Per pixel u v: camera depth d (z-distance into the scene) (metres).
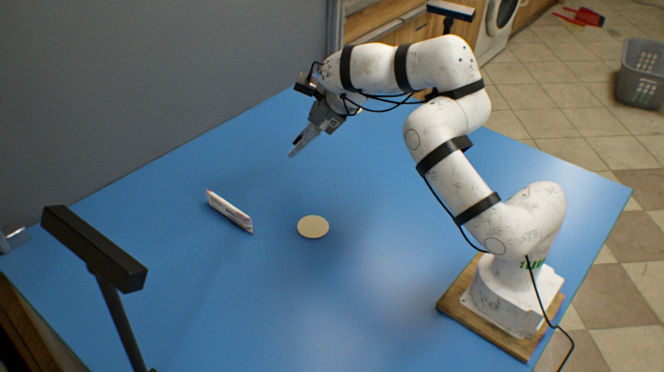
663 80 2.944
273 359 0.882
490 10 3.063
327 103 1.046
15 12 0.897
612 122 2.991
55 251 1.052
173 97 1.255
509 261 0.868
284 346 0.902
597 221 1.173
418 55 0.834
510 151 1.371
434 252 1.084
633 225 2.329
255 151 1.335
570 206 1.210
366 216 1.161
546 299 0.888
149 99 1.202
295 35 1.511
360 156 1.333
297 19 1.487
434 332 0.933
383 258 1.066
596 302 1.990
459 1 2.693
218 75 1.340
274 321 0.940
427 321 0.951
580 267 1.065
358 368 0.874
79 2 0.976
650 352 1.828
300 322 0.941
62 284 0.989
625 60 3.368
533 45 3.763
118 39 1.073
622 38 3.910
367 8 2.032
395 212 1.175
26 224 1.094
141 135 1.230
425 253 1.081
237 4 1.285
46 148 1.054
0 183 1.010
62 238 0.606
